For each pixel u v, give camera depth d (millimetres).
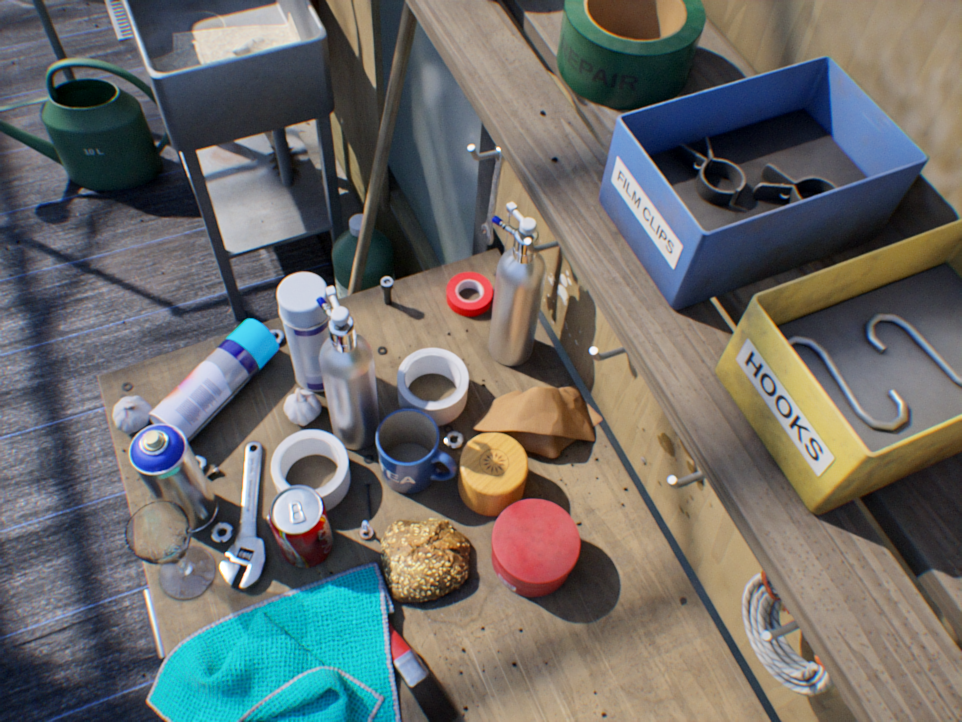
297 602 1068
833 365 486
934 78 534
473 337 1308
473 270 1378
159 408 1155
